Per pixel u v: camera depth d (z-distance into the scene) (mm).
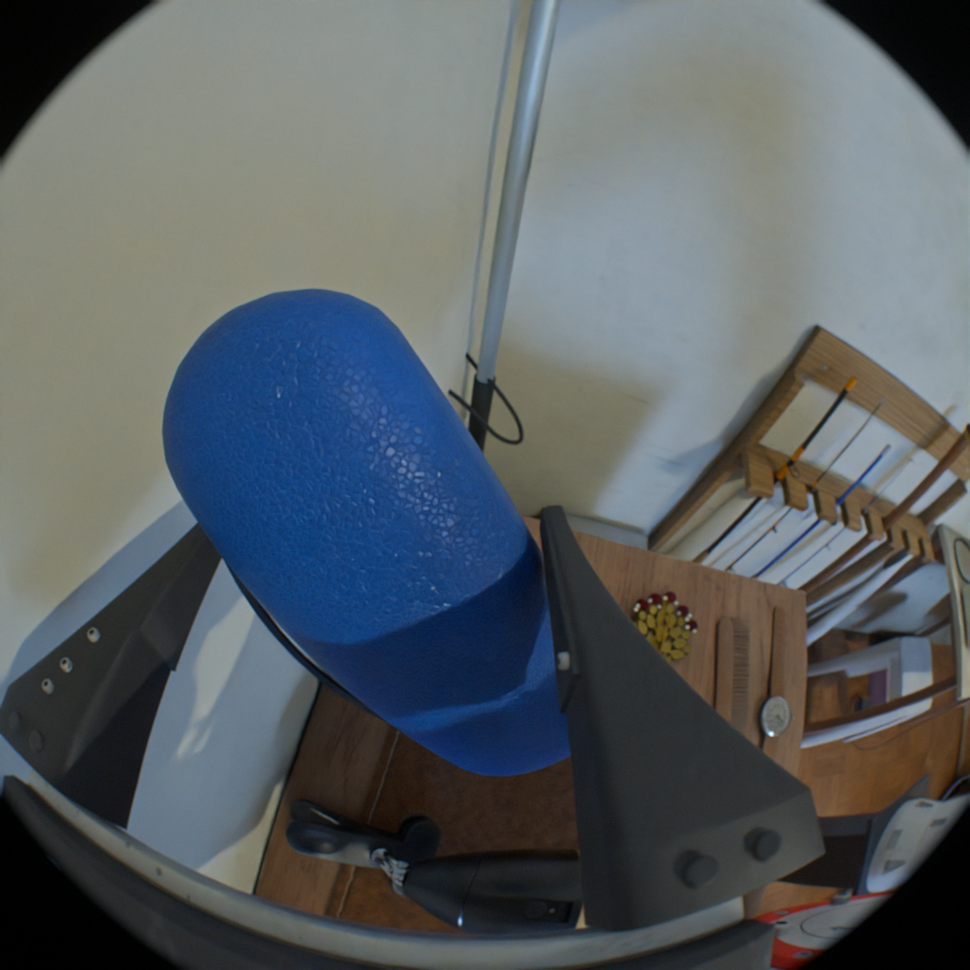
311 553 72
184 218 74
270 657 198
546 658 93
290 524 70
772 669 316
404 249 226
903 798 203
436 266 295
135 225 60
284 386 62
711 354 609
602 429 818
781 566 1021
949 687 441
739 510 888
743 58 234
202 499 67
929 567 799
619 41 277
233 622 156
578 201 482
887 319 415
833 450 658
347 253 167
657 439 796
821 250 398
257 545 71
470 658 86
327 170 124
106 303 62
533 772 260
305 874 190
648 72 303
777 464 664
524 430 882
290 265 131
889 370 476
